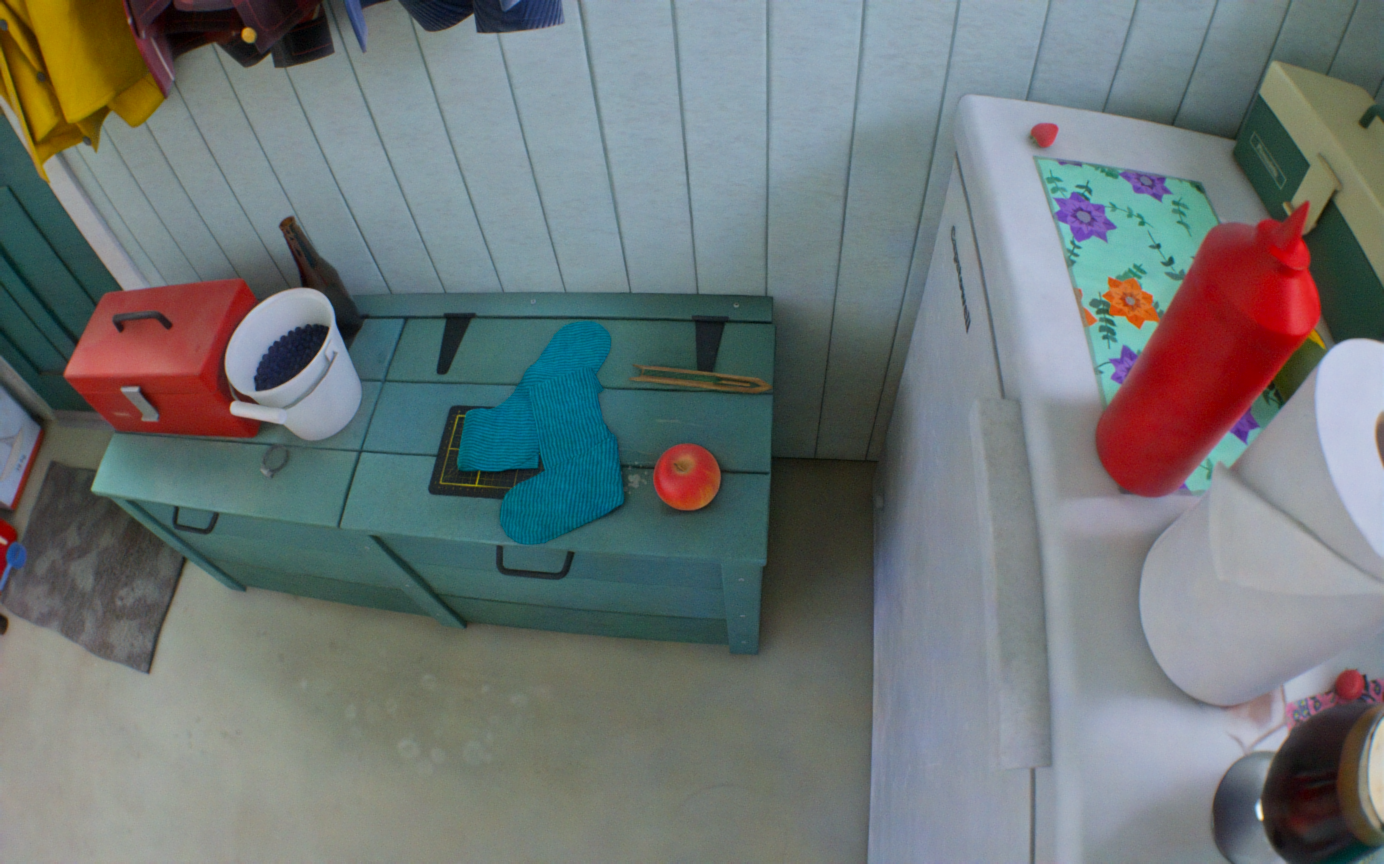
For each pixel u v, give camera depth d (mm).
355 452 970
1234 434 488
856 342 1154
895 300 1065
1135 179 637
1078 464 484
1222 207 621
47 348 1318
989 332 634
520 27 608
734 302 1074
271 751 1171
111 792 1088
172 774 1127
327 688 1242
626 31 731
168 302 925
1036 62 711
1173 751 377
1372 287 466
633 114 827
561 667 1267
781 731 1197
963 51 714
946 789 651
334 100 803
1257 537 295
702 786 1153
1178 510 461
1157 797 363
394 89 794
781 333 1149
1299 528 266
